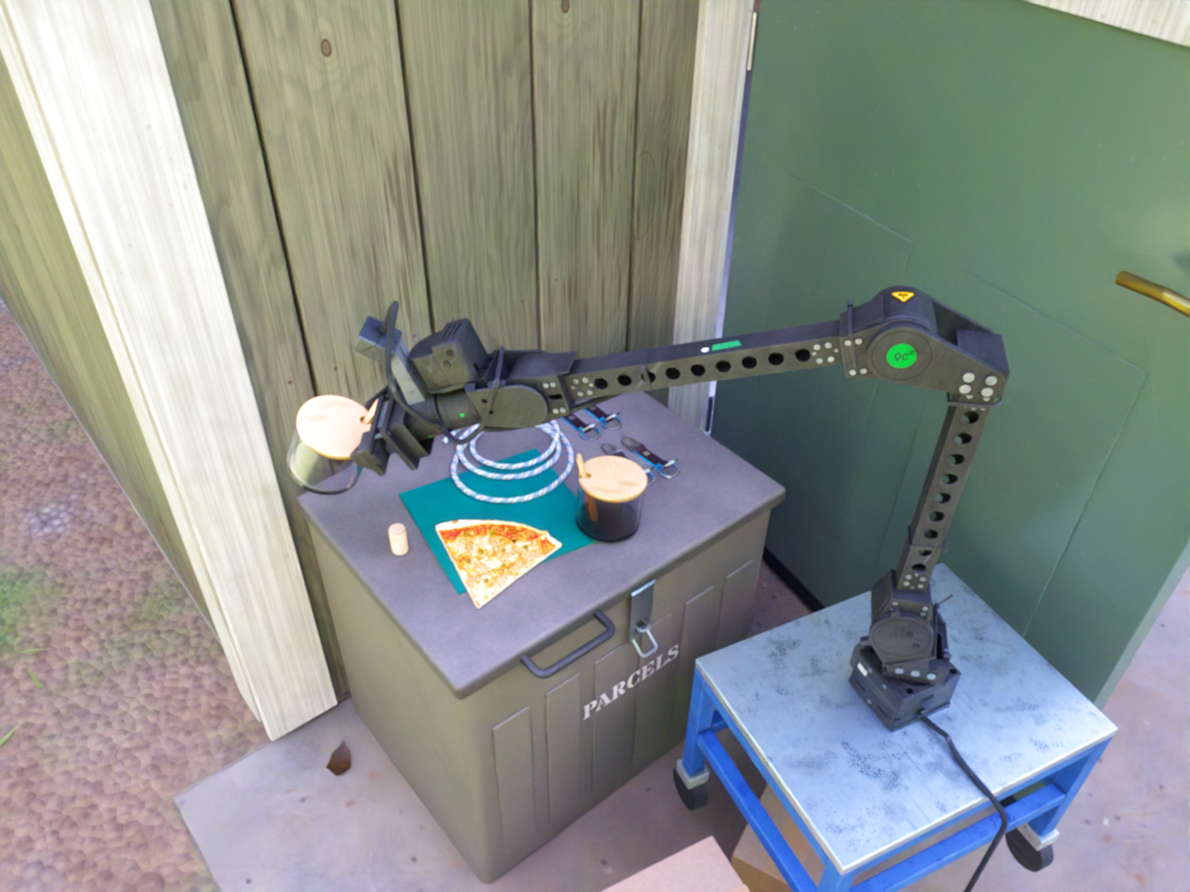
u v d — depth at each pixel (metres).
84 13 0.918
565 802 1.479
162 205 1.060
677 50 1.463
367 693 1.565
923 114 1.280
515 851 1.463
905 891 1.467
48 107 0.939
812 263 1.575
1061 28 1.069
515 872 1.486
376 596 1.237
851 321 0.889
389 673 1.384
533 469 1.429
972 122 1.215
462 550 1.280
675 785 1.484
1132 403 1.132
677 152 1.578
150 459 1.555
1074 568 1.290
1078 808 1.579
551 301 1.566
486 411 1.022
